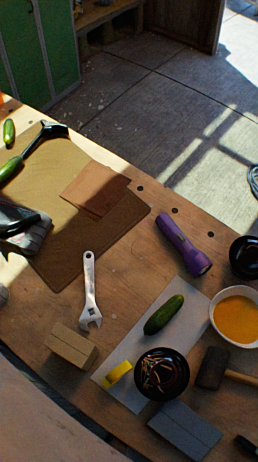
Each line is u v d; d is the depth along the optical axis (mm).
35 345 765
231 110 2350
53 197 949
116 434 671
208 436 636
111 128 2245
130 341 771
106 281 842
